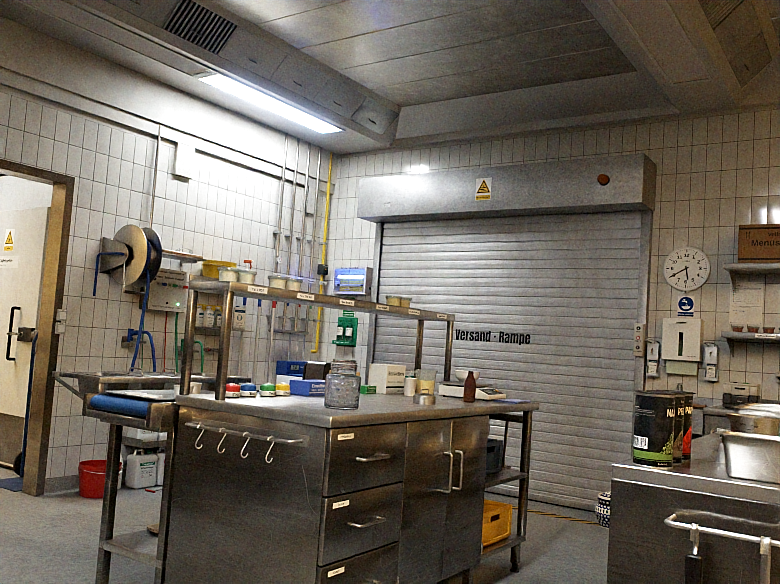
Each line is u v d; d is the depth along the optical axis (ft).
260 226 21.385
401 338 21.788
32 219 18.915
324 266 23.332
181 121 18.692
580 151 19.383
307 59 18.198
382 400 10.949
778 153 16.719
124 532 13.529
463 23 15.779
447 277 21.112
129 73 17.392
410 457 9.511
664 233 17.969
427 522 9.895
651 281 18.034
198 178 19.435
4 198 20.396
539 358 19.298
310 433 8.297
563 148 19.660
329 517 8.140
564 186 18.286
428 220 21.651
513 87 19.352
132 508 15.376
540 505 18.533
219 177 20.043
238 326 19.779
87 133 16.726
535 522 16.603
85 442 16.821
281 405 9.006
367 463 8.721
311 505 8.191
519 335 19.675
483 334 20.279
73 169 16.455
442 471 10.207
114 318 17.396
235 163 20.524
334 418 8.141
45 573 11.027
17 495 15.835
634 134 18.619
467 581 11.240
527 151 20.245
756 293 16.686
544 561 13.492
